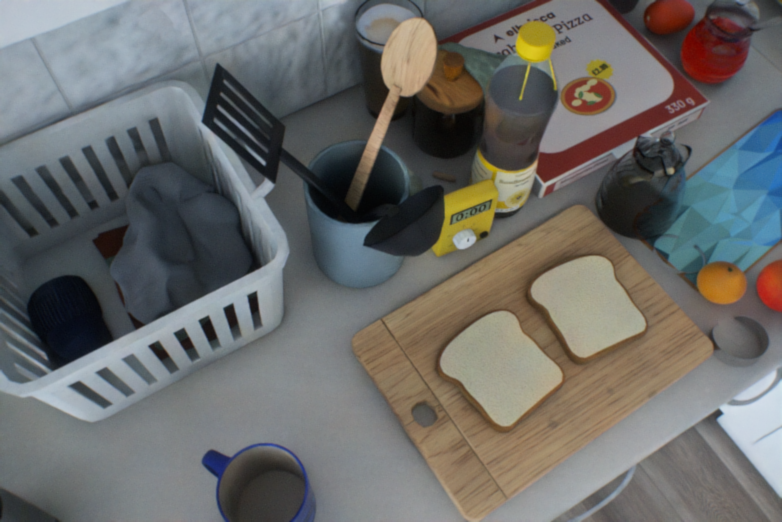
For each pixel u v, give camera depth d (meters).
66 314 0.765
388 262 0.817
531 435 0.756
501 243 0.886
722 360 0.814
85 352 0.763
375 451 0.762
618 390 0.781
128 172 0.898
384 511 0.733
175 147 0.861
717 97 1.004
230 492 0.690
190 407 0.782
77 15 0.344
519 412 0.754
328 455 0.759
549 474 0.753
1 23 0.327
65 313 0.765
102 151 0.808
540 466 0.741
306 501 0.646
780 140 0.966
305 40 0.884
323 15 0.868
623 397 0.777
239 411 0.780
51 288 0.776
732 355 0.820
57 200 0.826
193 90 0.787
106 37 0.732
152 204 0.797
